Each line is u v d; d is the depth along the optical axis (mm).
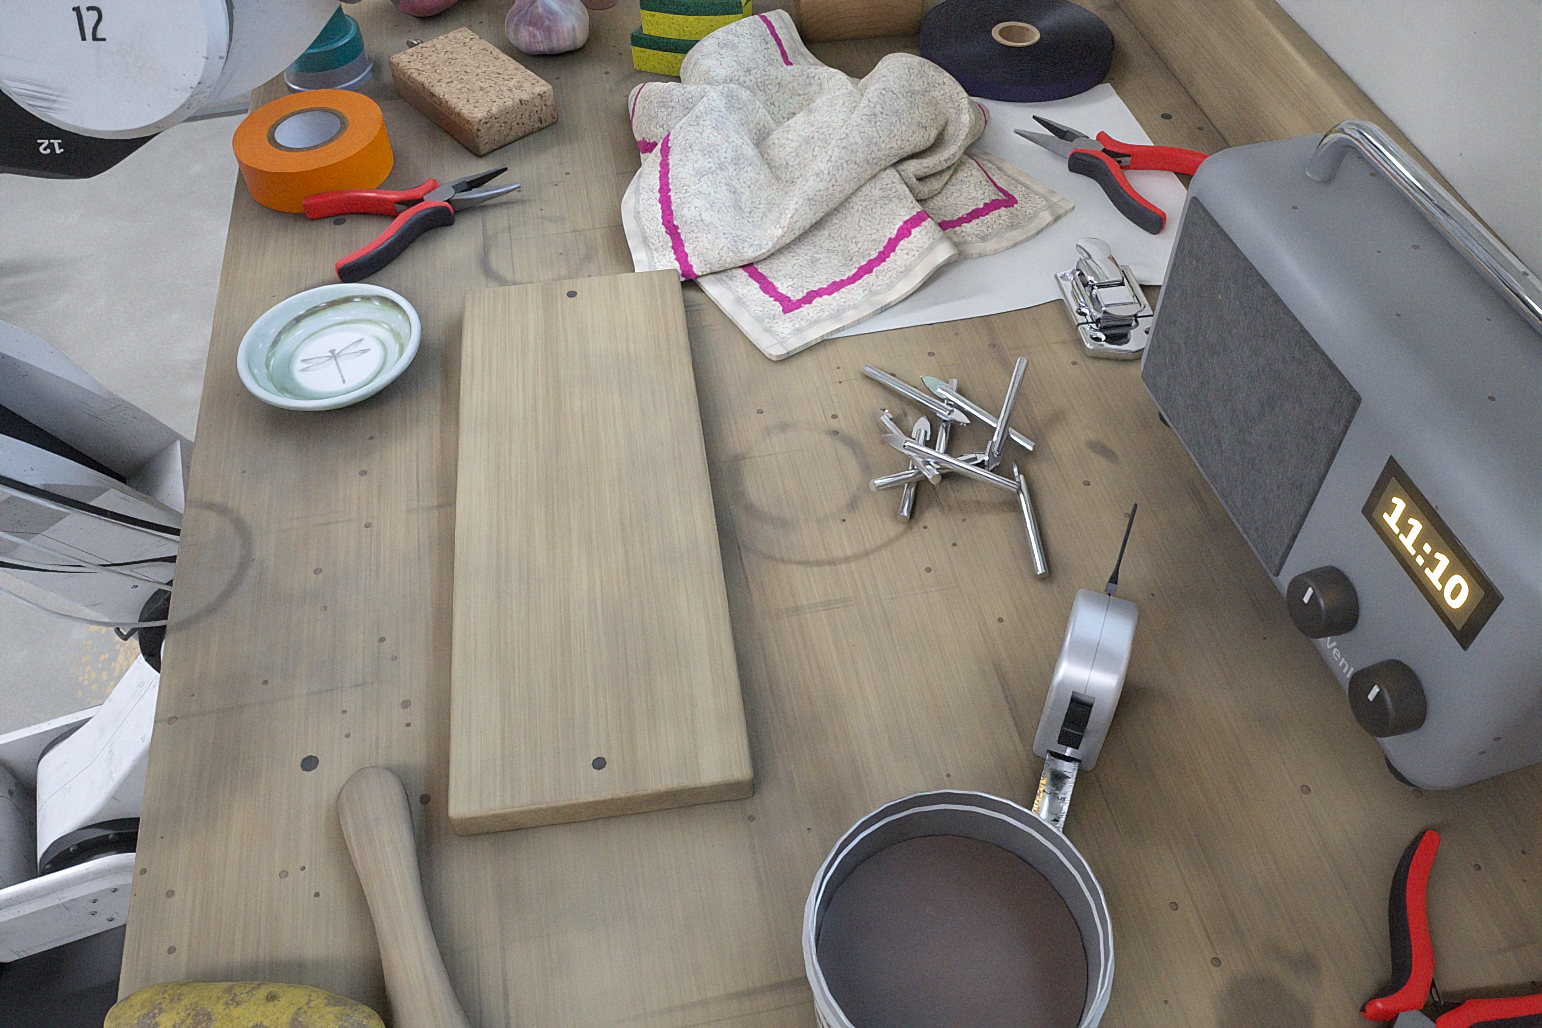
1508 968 445
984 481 590
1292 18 728
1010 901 414
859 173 706
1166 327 575
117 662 1617
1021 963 400
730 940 459
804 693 529
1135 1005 441
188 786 502
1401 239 480
